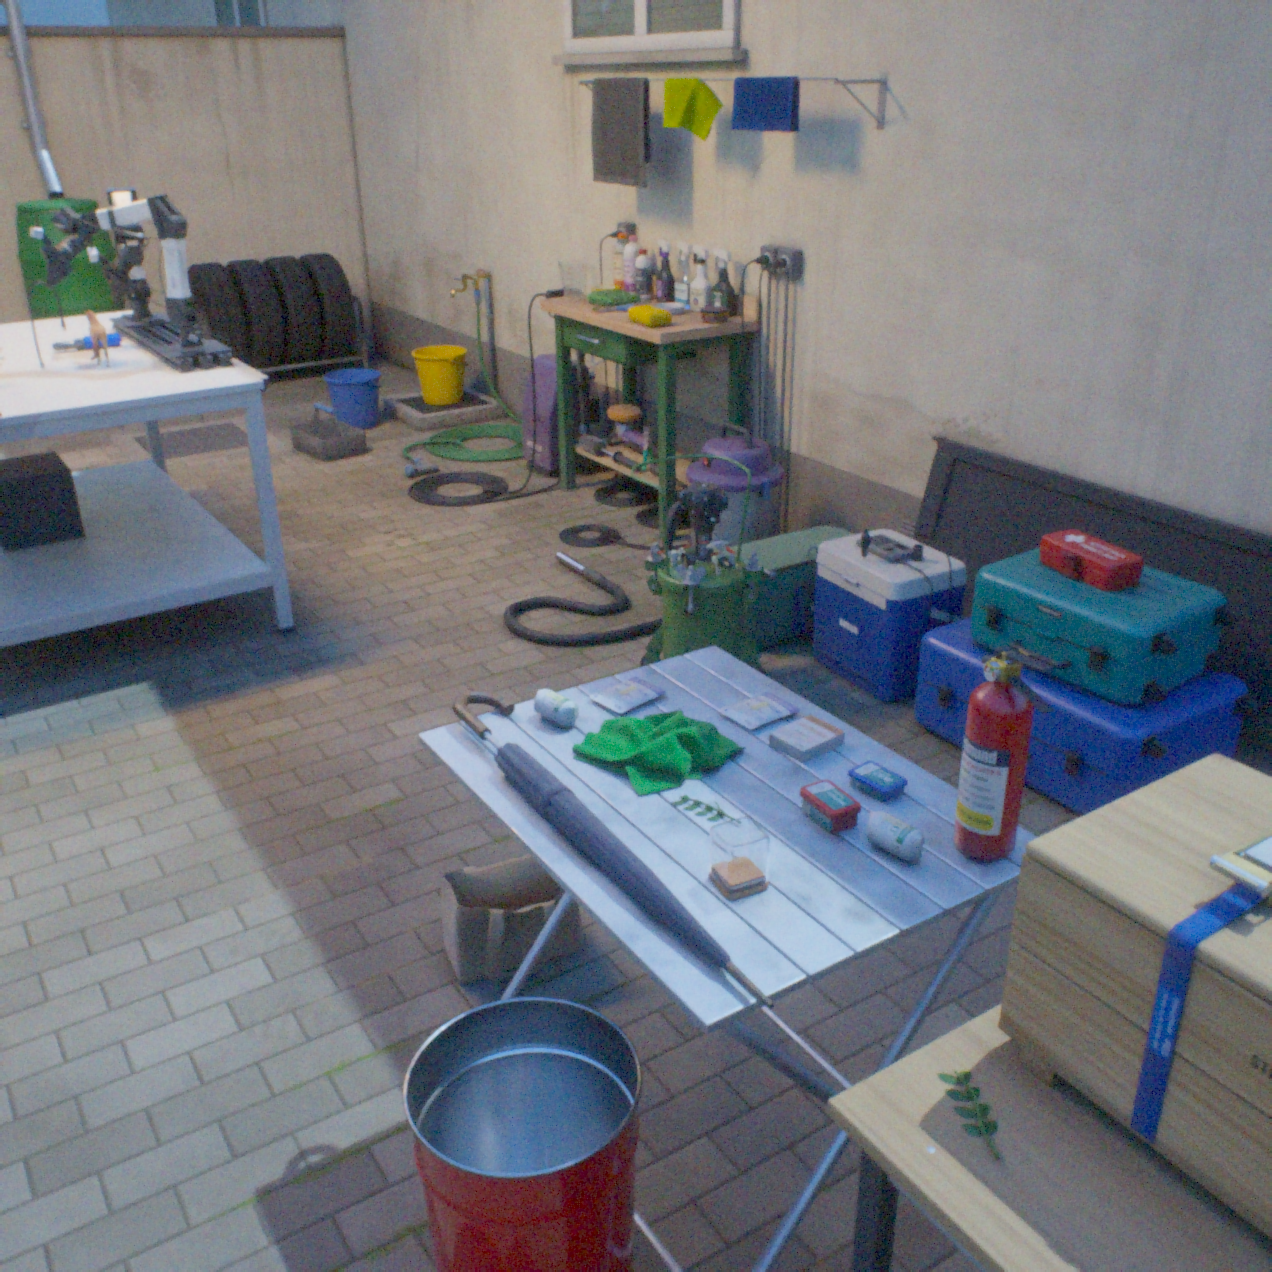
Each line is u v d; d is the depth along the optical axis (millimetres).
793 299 4431
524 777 1776
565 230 5663
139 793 3140
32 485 4070
